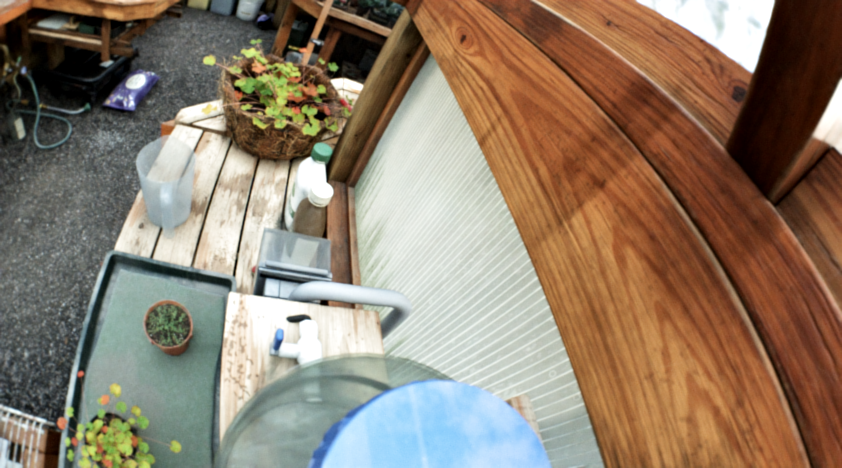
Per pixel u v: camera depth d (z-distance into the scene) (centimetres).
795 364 7.2
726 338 10.5
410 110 66.2
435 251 47.3
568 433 22.7
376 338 35.1
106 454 21.5
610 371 15.5
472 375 34.9
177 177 62.7
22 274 67.7
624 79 18.0
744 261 10.5
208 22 254.3
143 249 48.9
